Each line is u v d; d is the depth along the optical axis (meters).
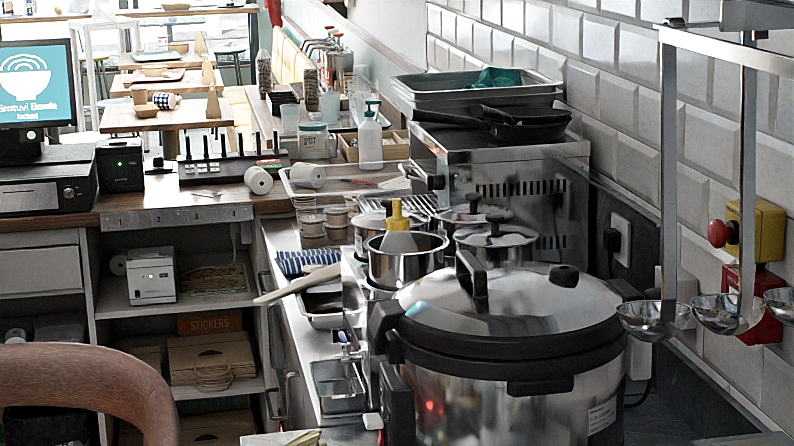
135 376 2.225
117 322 3.862
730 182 1.782
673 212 1.205
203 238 3.843
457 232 2.081
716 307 1.319
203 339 3.678
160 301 3.361
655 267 1.980
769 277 1.641
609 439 1.714
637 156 2.137
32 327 3.598
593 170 2.388
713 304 1.319
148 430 2.145
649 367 1.750
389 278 1.994
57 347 2.269
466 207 2.210
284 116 4.713
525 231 2.065
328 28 5.363
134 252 3.395
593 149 2.366
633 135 2.158
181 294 3.446
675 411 2.005
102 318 3.318
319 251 2.894
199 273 3.634
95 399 2.257
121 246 3.802
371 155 3.588
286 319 2.551
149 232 3.807
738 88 1.730
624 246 2.168
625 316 1.249
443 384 1.658
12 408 3.508
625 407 2.026
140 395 2.204
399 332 1.714
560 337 1.614
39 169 3.268
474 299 1.694
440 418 1.675
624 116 2.187
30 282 3.236
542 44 2.656
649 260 2.080
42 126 3.301
